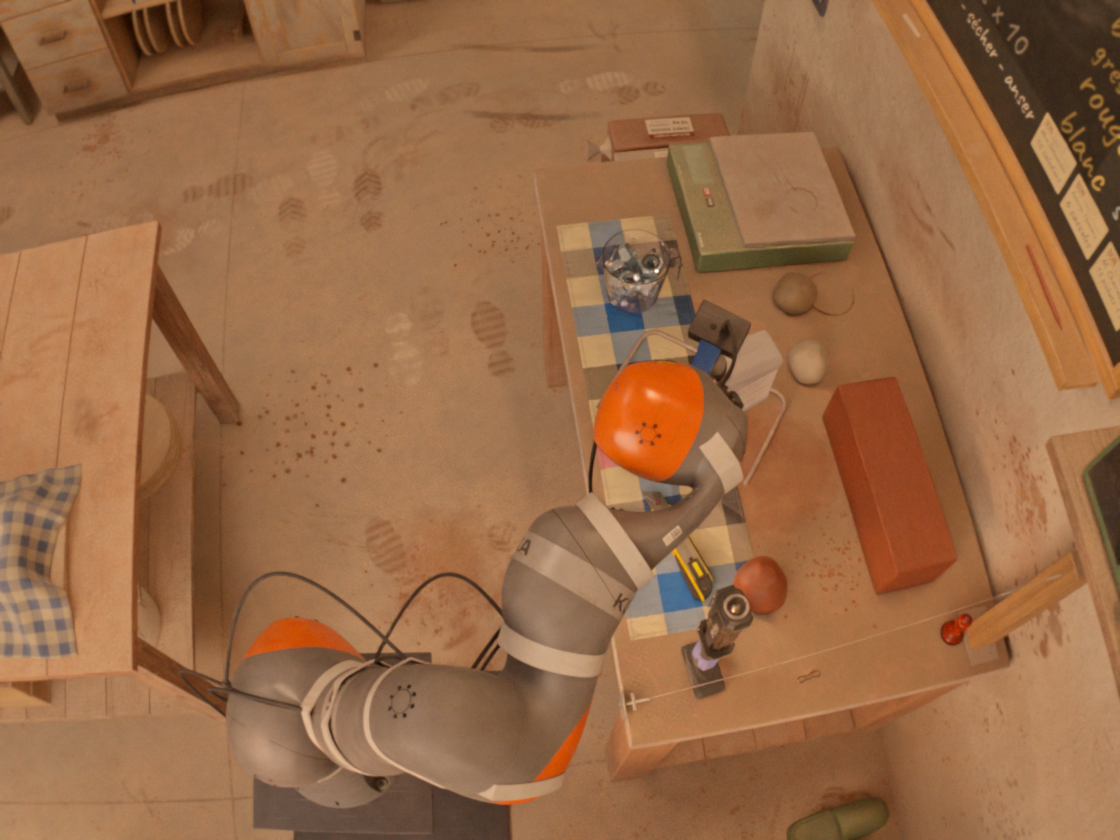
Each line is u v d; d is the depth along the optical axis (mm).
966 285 1571
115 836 2106
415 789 1570
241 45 3176
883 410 1597
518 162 3019
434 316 2760
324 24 3016
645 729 1485
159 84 3108
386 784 1560
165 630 2129
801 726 2102
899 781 2122
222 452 2572
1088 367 1177
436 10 3374
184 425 2364
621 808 2174
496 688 952
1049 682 1409
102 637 1536
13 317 1830
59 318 1825
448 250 2863
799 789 2187
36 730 2215
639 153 2517
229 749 2220
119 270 1875
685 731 1483
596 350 1781
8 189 3034
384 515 2495
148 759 2199
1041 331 1198
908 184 1733
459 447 2580
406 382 2666
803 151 1900
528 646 972
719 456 985
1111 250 1102
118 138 3117
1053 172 1207
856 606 1570
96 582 1579
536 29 3317
